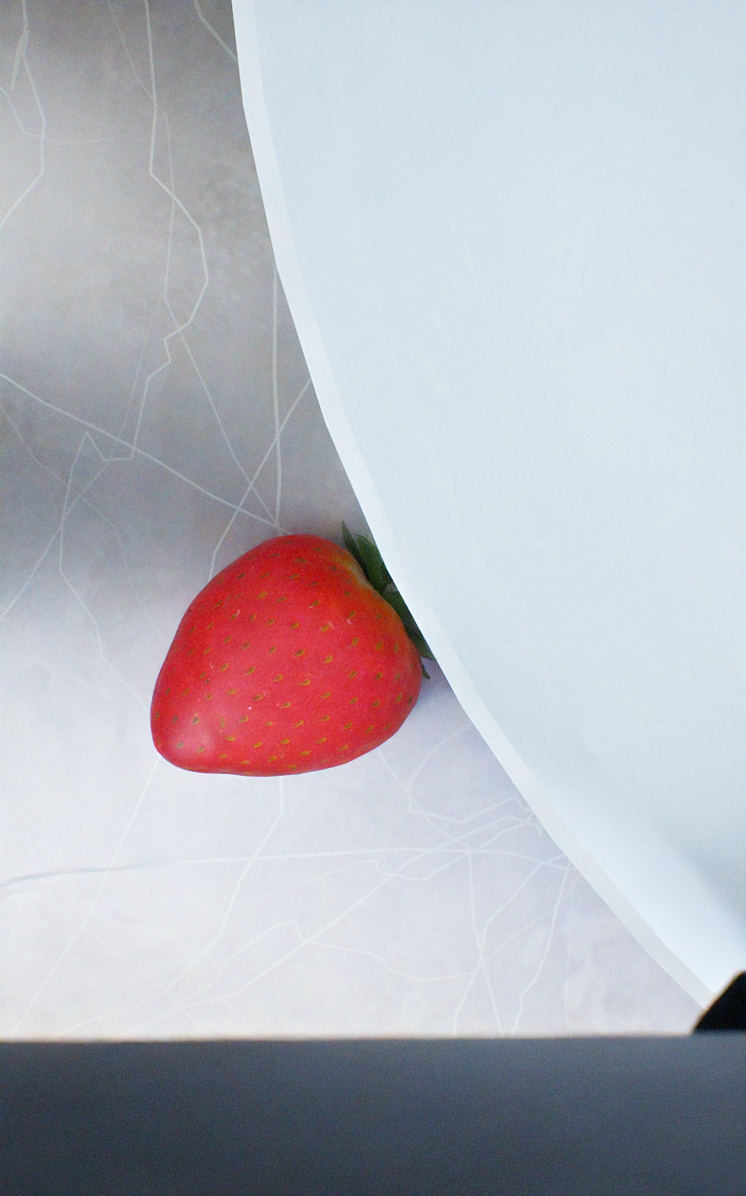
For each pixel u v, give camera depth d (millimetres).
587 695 135
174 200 217
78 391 220
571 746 131
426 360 134
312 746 201
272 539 209
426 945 226
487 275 147
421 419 131
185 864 227
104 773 226
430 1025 227
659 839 132
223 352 219
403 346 131
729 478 168
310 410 219
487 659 130
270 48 125
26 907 229
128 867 227
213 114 215
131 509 222
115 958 229
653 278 168
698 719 147
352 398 127
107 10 215
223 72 215
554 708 131
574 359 157
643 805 133
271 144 125
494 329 146
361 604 202
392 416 129
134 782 226
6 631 225
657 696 144
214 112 215
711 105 175
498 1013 226
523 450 144
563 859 224
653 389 165
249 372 219
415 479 129
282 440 219
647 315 166
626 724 138
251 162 216
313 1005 228
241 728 199
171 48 215
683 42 172
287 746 200
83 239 218
